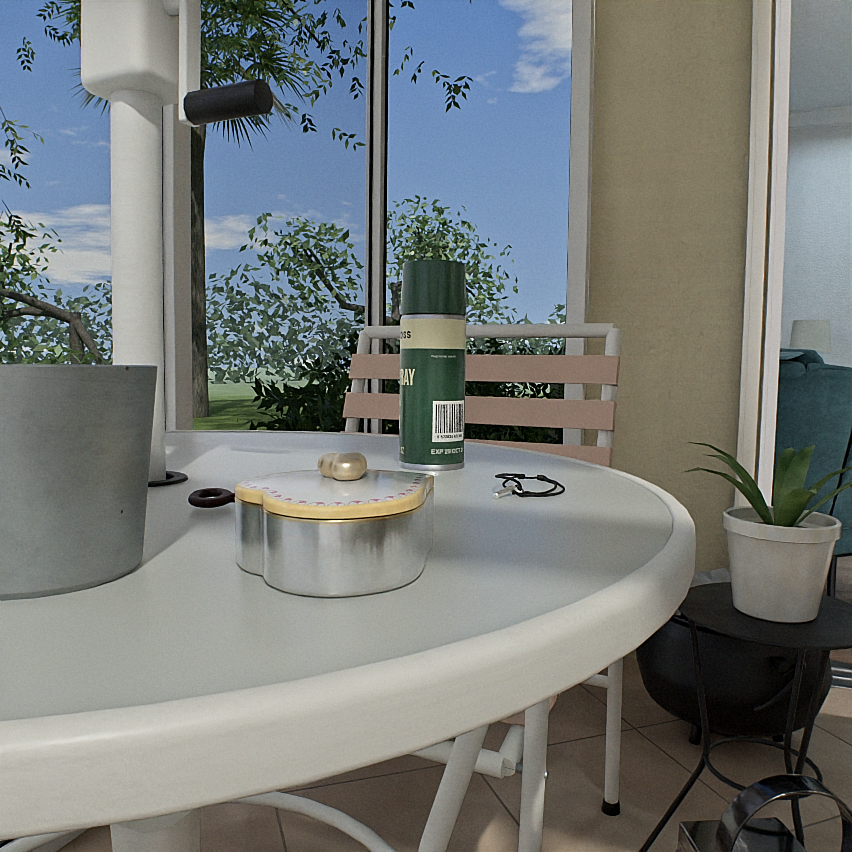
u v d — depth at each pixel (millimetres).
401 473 323
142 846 186
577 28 1826
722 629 952
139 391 277
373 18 2047
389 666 199
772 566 963
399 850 1152
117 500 272
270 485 291
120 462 271
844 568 2823
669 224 1823
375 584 265
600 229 1893
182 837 192
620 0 1824
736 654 1357
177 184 1317
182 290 1345
